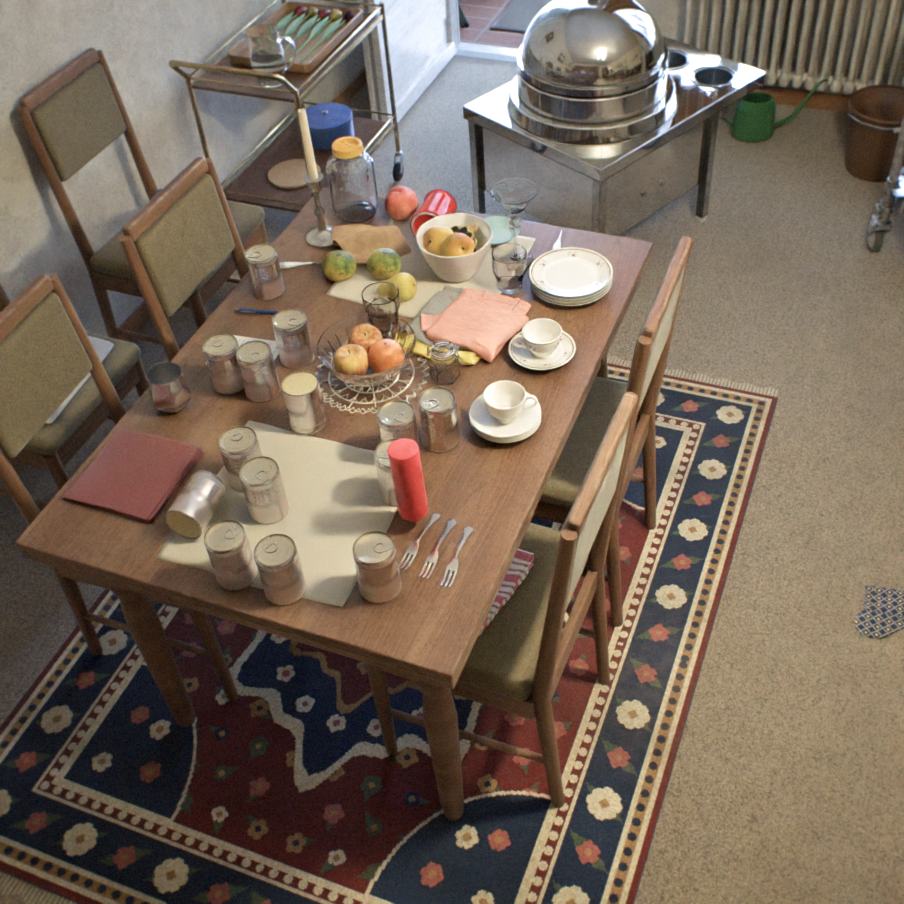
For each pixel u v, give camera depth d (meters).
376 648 1.874
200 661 2.800
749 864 2.348
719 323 3.624
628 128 3.513
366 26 3.865
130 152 3.564
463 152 4.499
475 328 2.403
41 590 3.008
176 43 3.661
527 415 2.212
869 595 2.813
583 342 2.408
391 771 2.548
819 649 2.714
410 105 4.732
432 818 2.460
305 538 2.059
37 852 2.464
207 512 2.057
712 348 3.538
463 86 4.901
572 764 2.531
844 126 4.451
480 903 2.319
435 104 4.801
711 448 3.214
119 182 3.545
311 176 2.630
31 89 3.099
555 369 2.351
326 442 2.237
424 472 2.160
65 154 3.152
